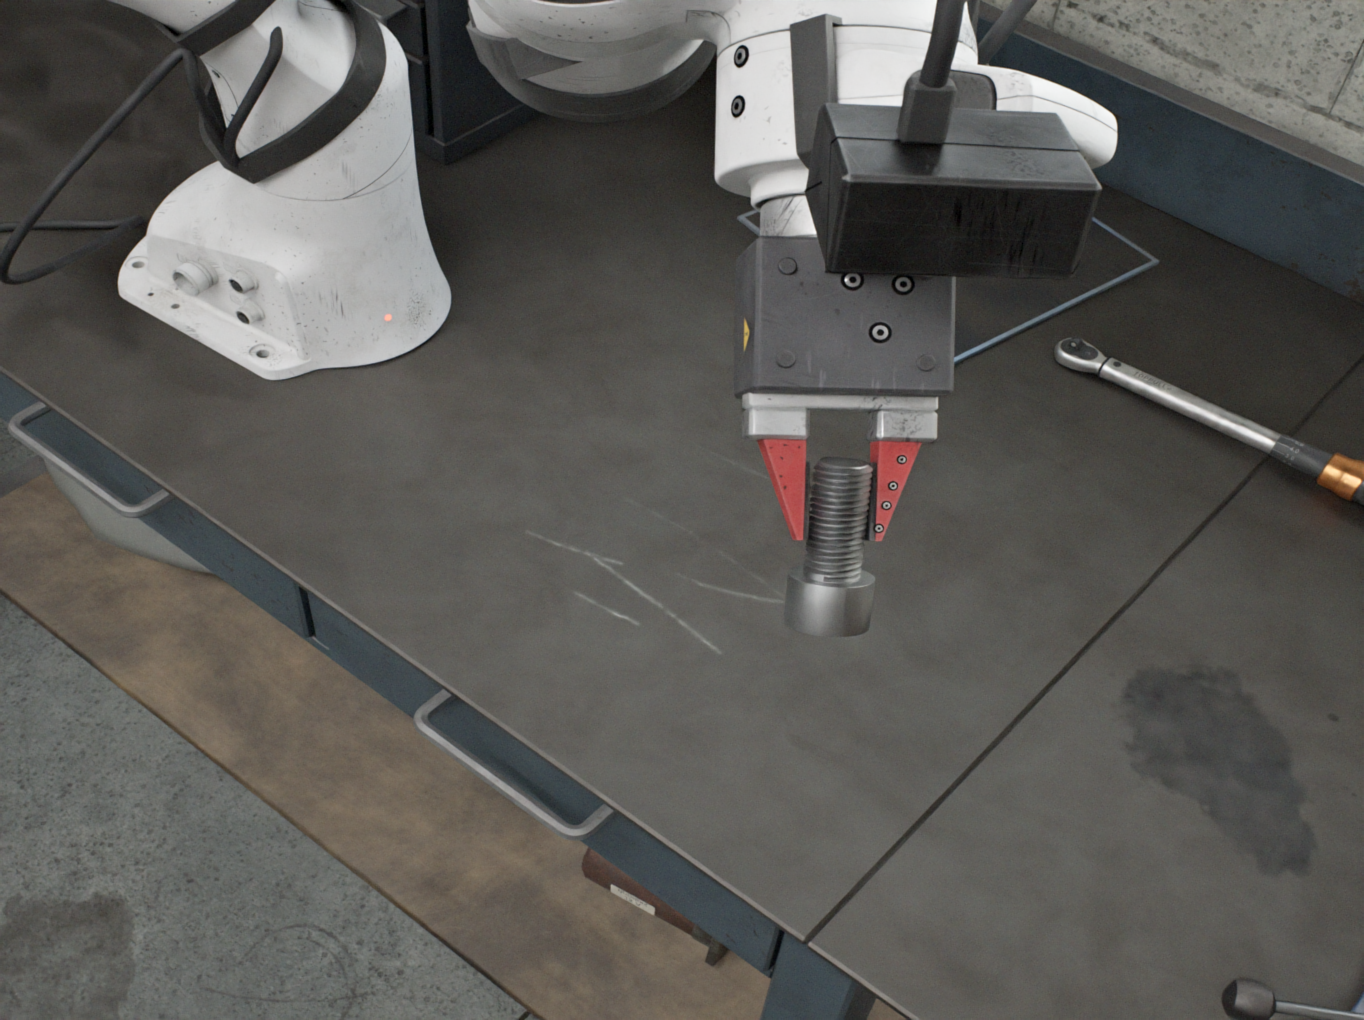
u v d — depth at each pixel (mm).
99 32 1357
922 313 556
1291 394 1150
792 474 571
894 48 535
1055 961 851
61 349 1107
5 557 1845
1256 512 1073
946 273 438
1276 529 1064
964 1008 831
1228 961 857
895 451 574
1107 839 902
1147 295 1213
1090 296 1205
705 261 1208
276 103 950
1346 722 964
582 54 585
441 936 1573
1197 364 1165
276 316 1087
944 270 437
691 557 1018
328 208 1017
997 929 861
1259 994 799
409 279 1095
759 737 932
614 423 1091
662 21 566
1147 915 872
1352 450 1117
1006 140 439
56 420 1164
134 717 1943
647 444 1080
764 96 544
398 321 1106
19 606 1812
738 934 966
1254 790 928
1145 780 929
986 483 1075
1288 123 1219
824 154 441
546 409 1096
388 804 1664
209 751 1693
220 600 1823
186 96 1305
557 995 1539
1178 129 1225
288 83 936
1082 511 1064
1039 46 1256
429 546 1011
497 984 1553
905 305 556
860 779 918
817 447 1088
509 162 1273
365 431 1073
